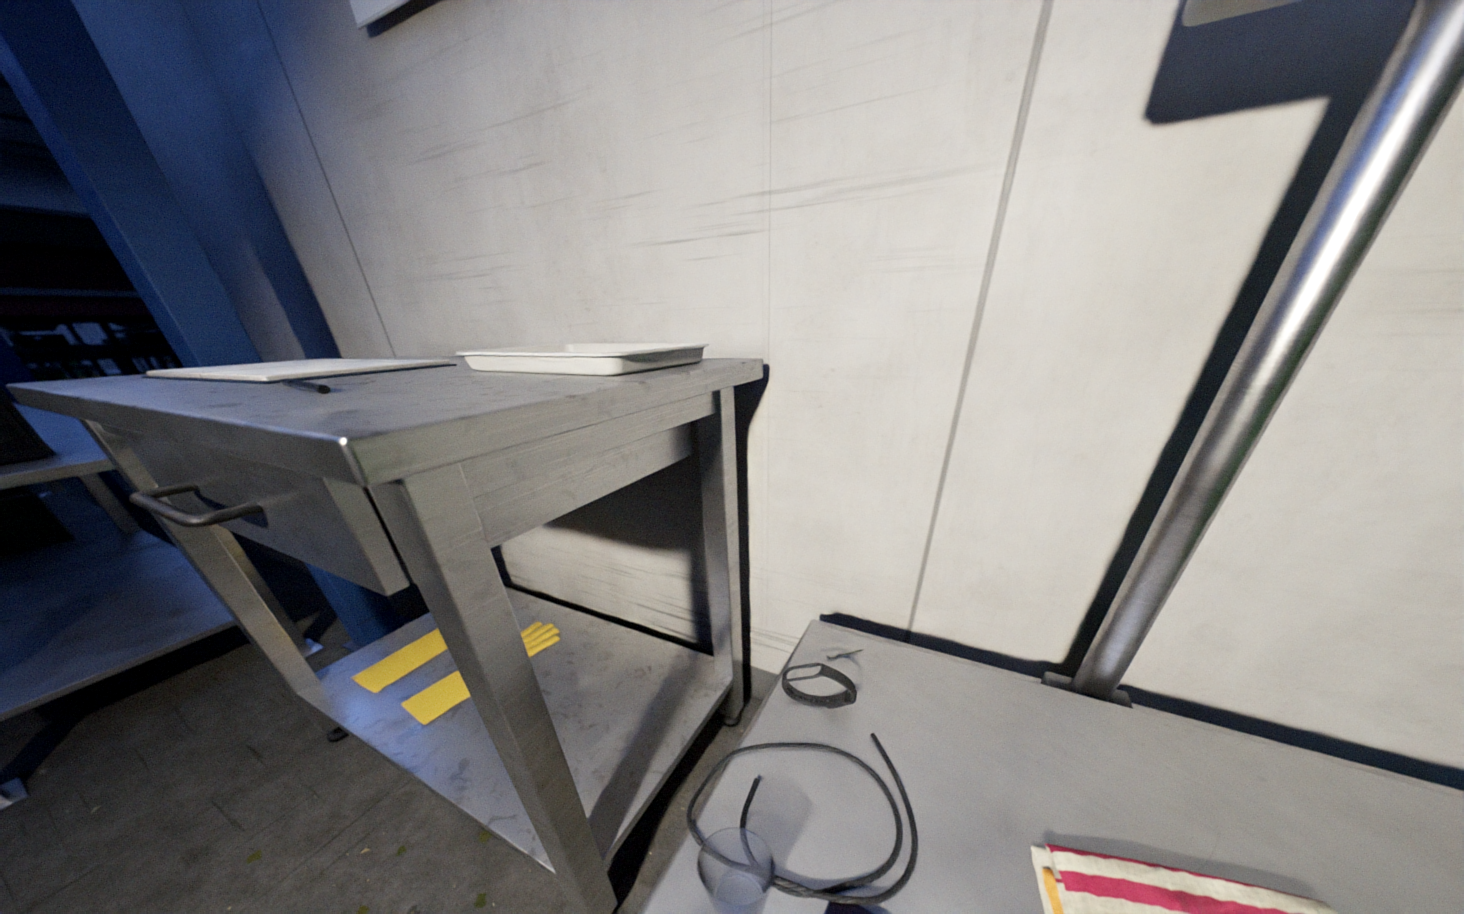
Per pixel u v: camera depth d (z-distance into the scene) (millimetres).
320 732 970
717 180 569
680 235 622
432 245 840
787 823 383
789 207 547
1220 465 375
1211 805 386
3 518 1408
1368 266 375
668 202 609
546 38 584
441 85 682
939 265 506
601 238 678
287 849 750
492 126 675
